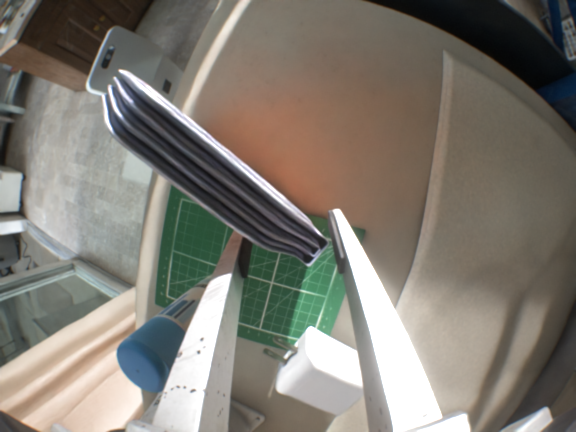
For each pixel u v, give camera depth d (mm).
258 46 195
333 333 214
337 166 201
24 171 1227
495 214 190
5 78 910
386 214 202
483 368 206
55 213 1214
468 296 200
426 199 198
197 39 1053
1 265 1026
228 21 194
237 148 205
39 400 232
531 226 186
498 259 193
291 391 157
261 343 216
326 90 196
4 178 950
